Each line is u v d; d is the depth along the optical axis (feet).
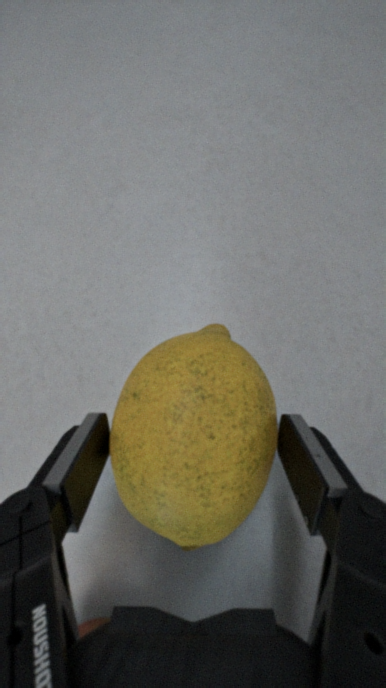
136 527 0.456
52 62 0.905
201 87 0.832
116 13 0.991
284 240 0.635
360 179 0.687
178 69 0.866
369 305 0.572
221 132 0.763
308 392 0.518
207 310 0.583
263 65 0.856
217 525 0.288
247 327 0.567
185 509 0.277
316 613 0.195
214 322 0.573
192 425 0.282
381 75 0.818
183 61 0.879
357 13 0.931
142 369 0.347
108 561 0.442
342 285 0.590
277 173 0.704
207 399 0.292
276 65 0.853
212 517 0.282
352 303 0.575
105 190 0.708
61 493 0.242
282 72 0.841
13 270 0.636
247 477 0.288
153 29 0.947
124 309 0.591
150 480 0.282
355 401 0.509
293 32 0.908
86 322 0.585
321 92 0.803
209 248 0.635
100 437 0.329
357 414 0.501
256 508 0.458
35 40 0.953
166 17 0.969
